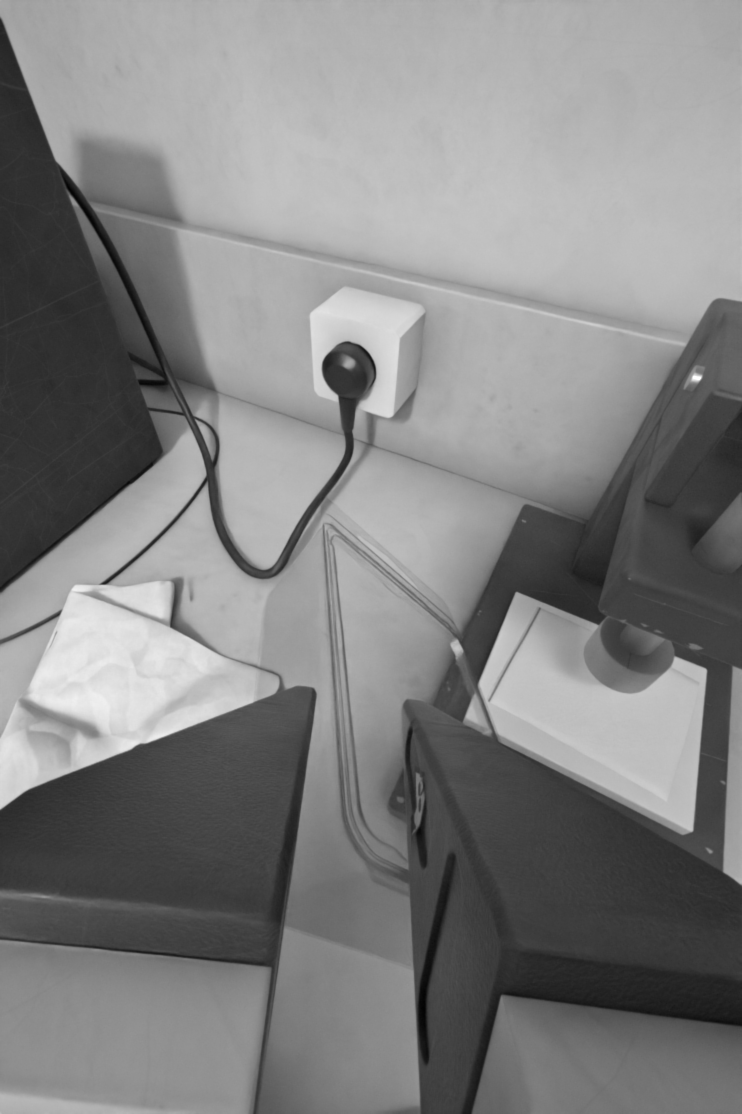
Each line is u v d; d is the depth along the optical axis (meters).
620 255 0.300
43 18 0.372
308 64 0.311
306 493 0.444
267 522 0.422
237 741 0.066
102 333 0.364
